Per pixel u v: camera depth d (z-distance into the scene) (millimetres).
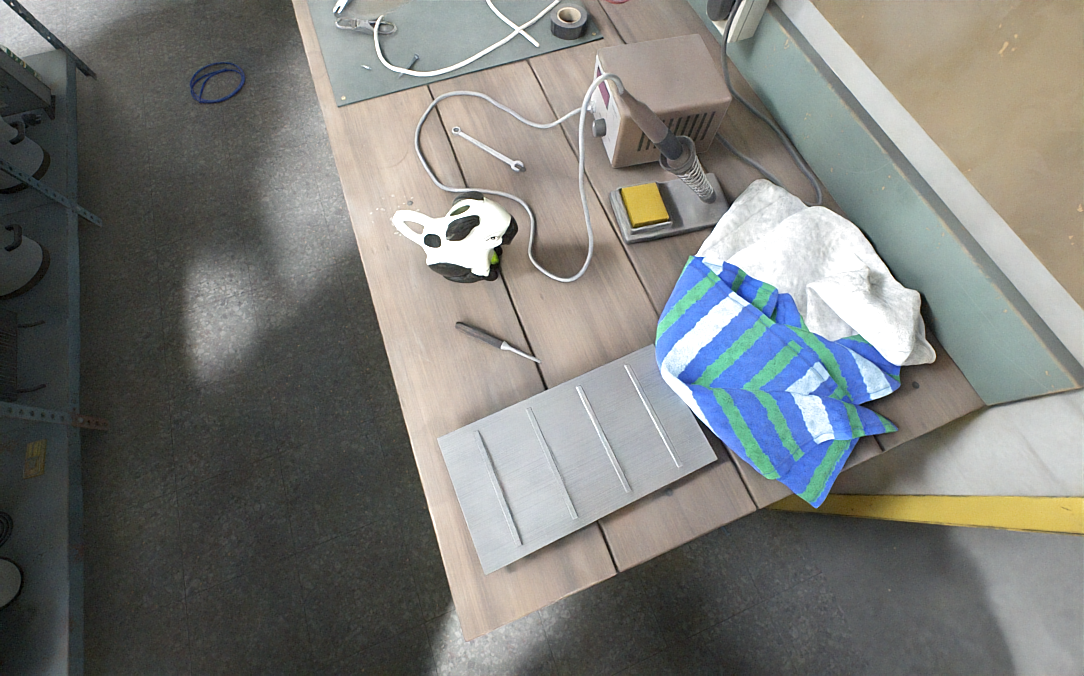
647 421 454
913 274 509
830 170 567
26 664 1019
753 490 446
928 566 1235
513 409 456
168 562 1204
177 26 1953
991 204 417
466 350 494
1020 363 436
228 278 1515
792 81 576
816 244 523
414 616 1169
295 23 1974
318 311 1477
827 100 537
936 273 484
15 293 1329
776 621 1180
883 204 515
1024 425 470
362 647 1143
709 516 437
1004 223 425
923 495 624
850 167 539
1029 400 457
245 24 1966
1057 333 415
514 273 531
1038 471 472
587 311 515
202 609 1166
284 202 1631
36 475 1159
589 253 503
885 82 470
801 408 444
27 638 1037
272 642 1143
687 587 1205
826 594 1205
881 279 519
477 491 426
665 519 436
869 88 503
